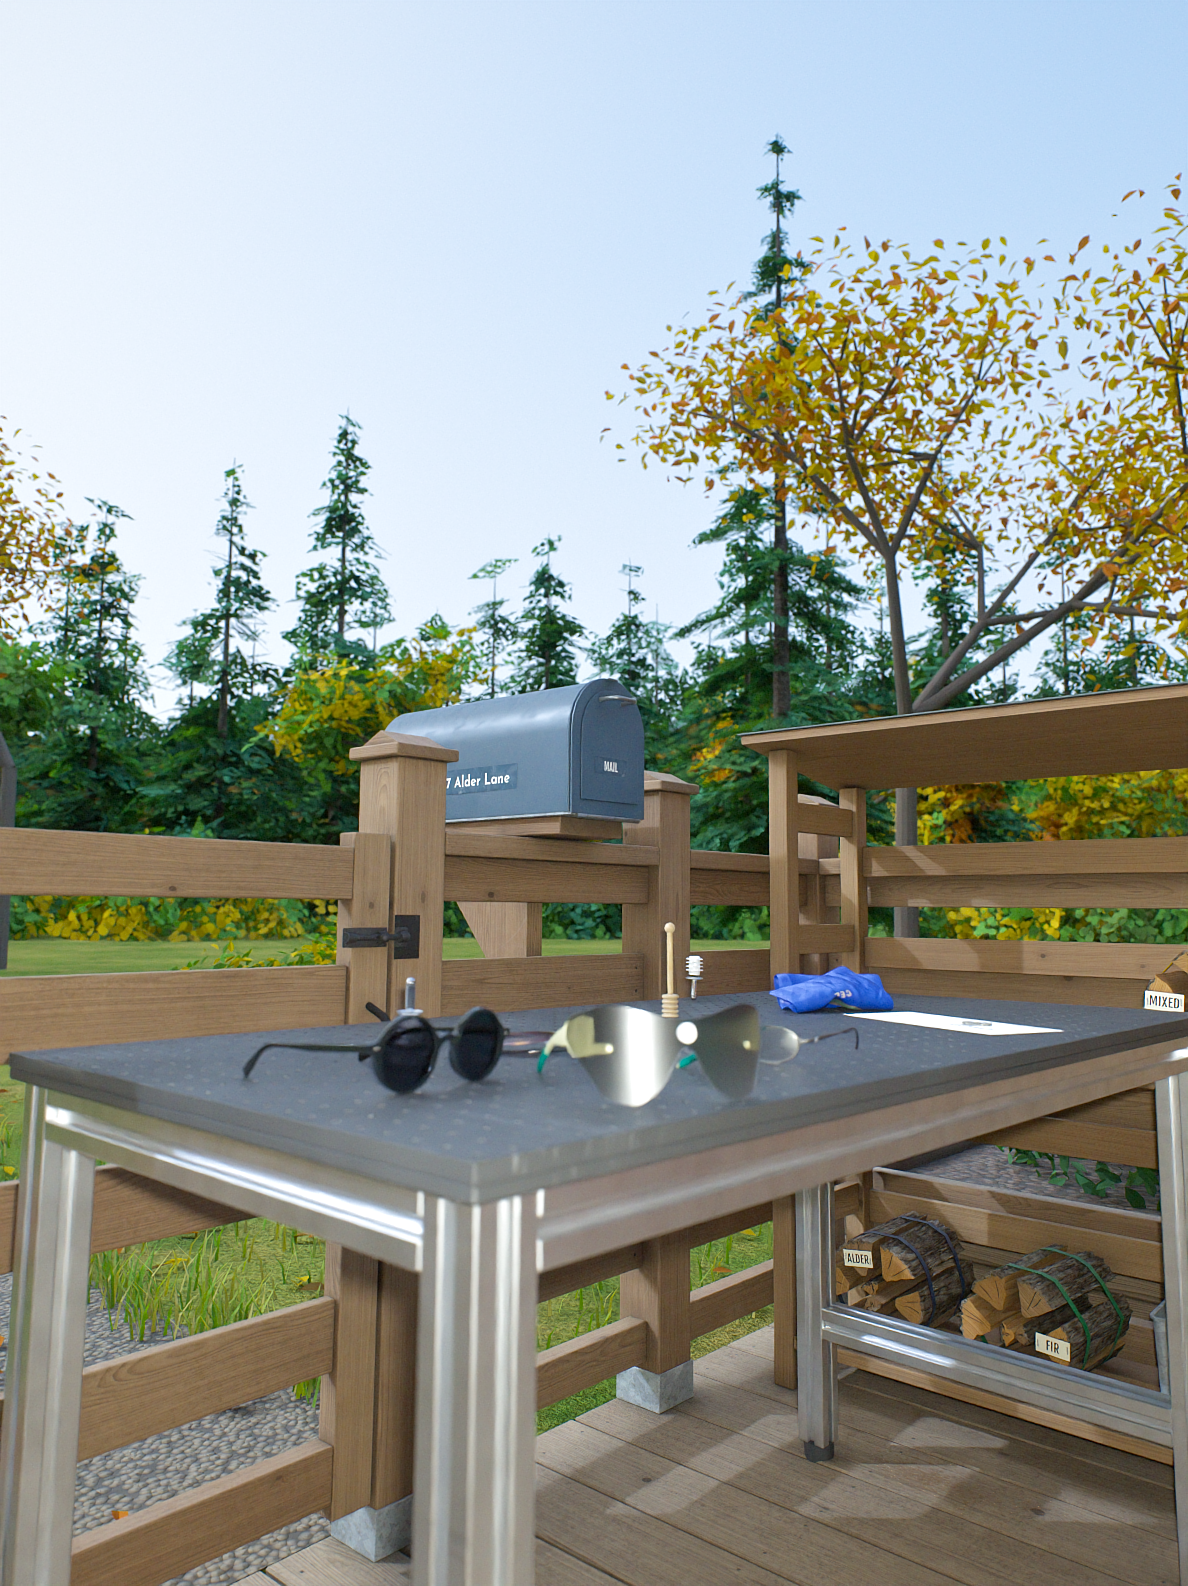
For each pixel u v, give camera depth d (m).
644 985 1.993
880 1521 1.568
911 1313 1.899
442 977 1.653
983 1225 2.072
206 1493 1.314
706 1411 1.903
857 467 11.469
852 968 2.270
